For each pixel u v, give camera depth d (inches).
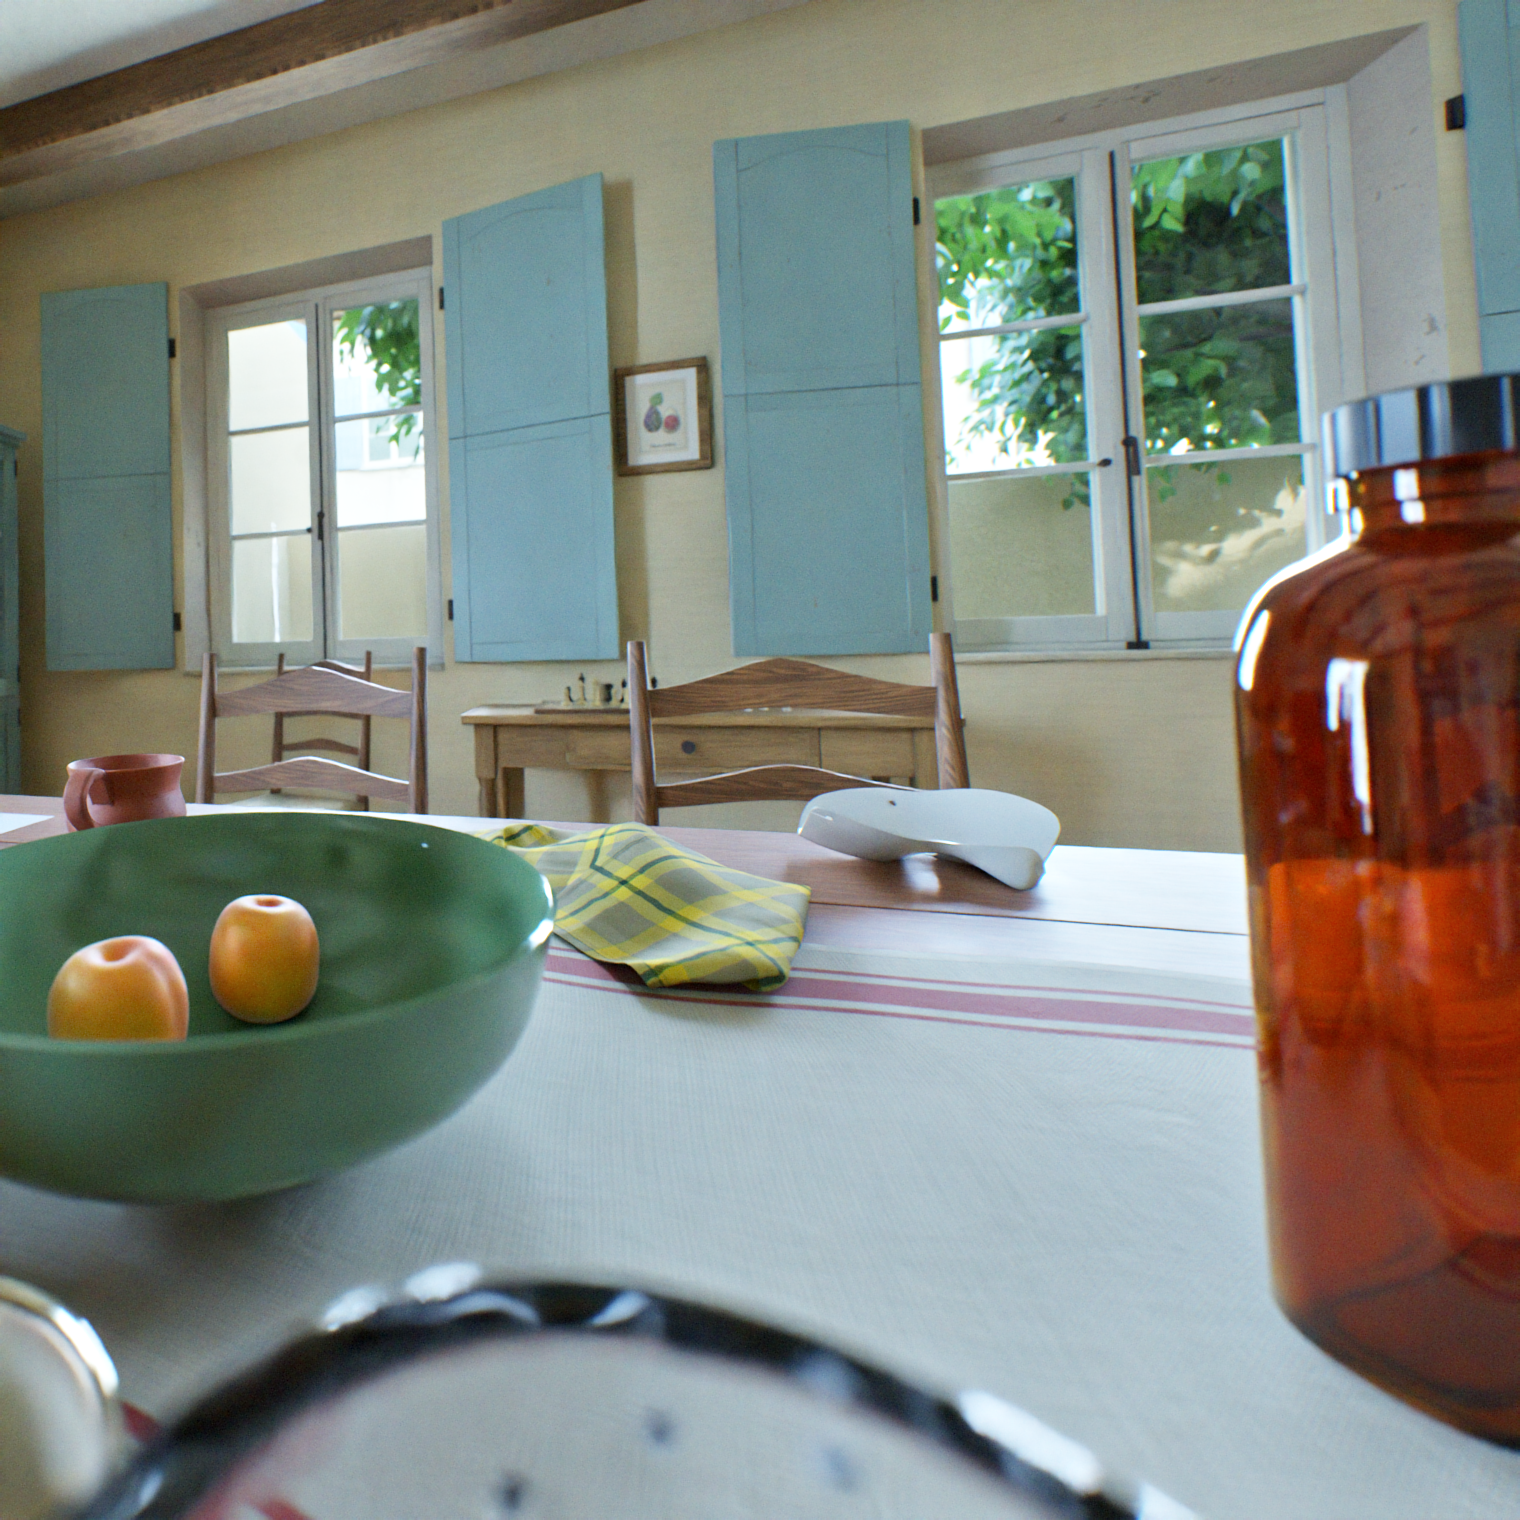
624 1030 12.28
